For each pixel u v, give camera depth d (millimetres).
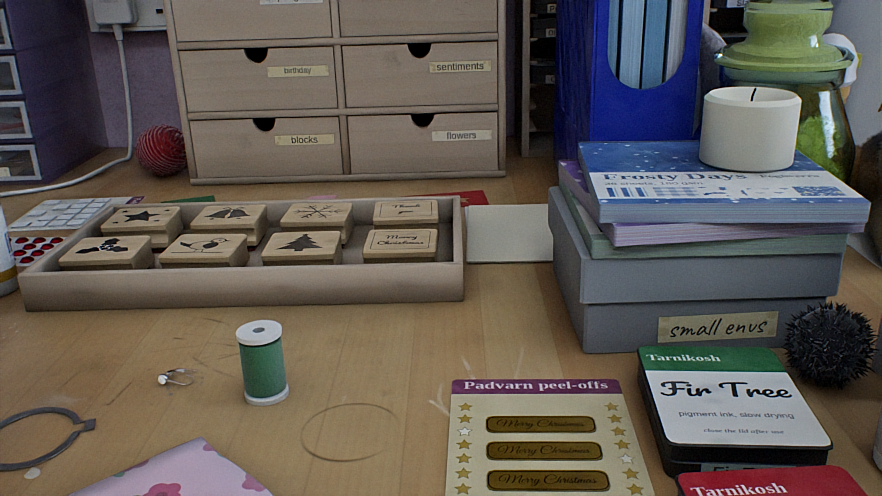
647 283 476
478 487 378
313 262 593
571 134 795
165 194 859
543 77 928
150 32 1030
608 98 679
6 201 853
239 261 613
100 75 1051
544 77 928
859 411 430
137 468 387
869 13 791
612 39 672
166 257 591
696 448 372
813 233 461
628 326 491
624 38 669
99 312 579
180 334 542
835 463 388
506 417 433
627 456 398
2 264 606
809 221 446
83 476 397
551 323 540
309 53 834
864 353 437
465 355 502
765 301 485
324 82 845
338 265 572
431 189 846
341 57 834
